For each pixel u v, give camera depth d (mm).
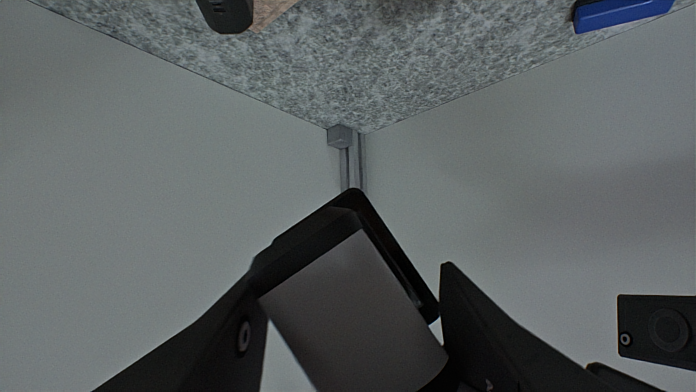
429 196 722
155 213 531
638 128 527
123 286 486
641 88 533
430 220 712
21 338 408
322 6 493
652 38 535
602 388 55
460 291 83
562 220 568
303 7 494
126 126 527
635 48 546
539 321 564
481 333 70
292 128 754
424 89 688
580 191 559
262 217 660
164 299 518
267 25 517
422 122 762
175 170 564
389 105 738
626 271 508
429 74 644
